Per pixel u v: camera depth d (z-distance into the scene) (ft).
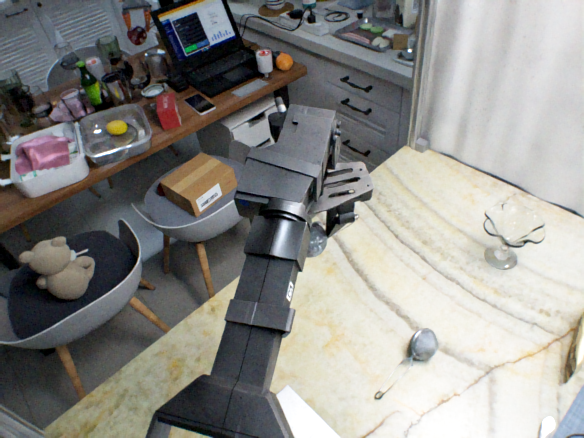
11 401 5.559
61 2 9.985
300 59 6.438
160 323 5.246
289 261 1.087
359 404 2.392
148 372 2.664
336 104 6.384
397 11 5.758
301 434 2.270
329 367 2.562
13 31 9.638
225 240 7.163
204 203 5.246
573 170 3.008
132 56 6.924
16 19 9.555
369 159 6.490
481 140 3.445
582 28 2.485
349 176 1.645
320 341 2.687
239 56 6.312
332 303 2.870
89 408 2.539
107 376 5.674
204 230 4.833
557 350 2.474
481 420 2.260
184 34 6.033
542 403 2.282
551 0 2.503
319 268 3.085
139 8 6.298
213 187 5.247
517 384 2.367
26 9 9.489
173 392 2.557
